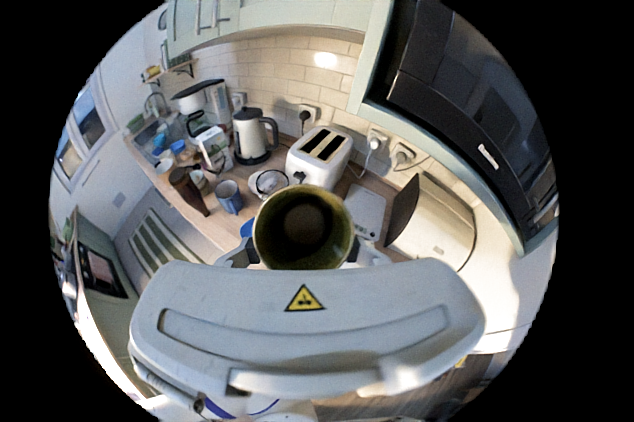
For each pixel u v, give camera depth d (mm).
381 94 209
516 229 100
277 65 442
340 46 298
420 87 106
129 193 1224
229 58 448
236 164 641
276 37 323
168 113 882
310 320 55
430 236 411
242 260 112
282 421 105
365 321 52
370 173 682
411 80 106
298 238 218
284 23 122
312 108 530
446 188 494
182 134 767
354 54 307
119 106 514
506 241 199
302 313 58
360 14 74
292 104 586
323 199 125
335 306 60
